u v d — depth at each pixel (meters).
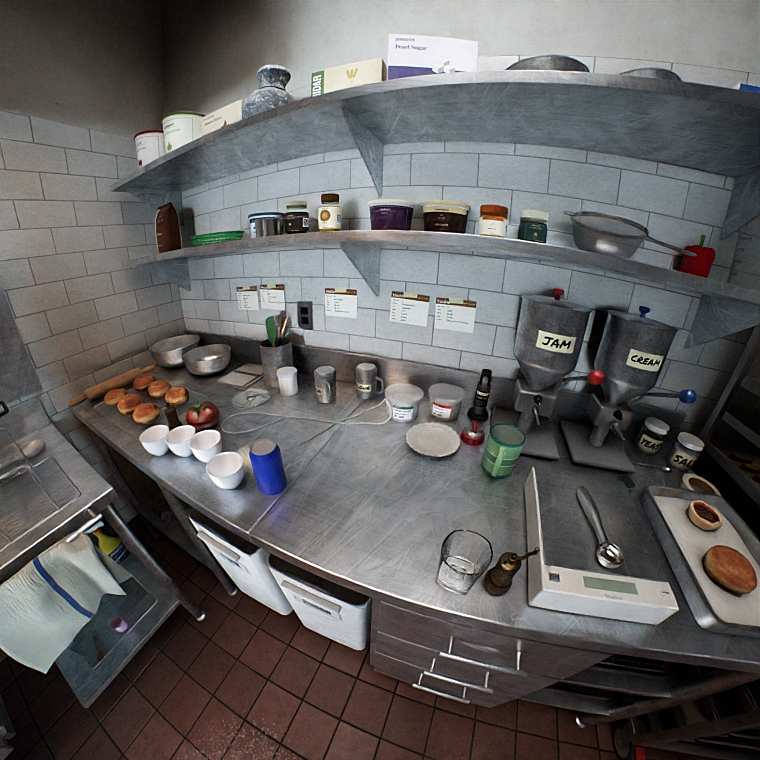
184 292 1.279
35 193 0.582
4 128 0.443
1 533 0.341
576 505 0.457
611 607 0.293
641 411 0.718
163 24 0.693
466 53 0.398
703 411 0.647
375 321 0.980
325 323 1.052
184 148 0.613
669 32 0.327
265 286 1.070
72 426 0.864
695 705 0.379
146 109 0.813
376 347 1.017
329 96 0.452
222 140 0.591
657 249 0.558
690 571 0.305
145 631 0.671
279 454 0.551
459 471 0.662
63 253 0.727
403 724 0.636
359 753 0.556
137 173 0.711
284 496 0.575
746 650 0.209
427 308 0.885
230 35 0.660
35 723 0.427
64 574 0.397
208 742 0.530
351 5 0.530
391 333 0.975
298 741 0.575
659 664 0.406
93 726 0.478
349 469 0.666
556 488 0.504
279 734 0.587
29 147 0.519
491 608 0.357
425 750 0.563
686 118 0.291
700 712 0.362
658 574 0.301
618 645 0.270
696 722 0.348
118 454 1.082
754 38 0.258
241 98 0.768
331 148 0.742
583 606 0.311
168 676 0.679
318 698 0.705
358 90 0.431
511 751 0.535
